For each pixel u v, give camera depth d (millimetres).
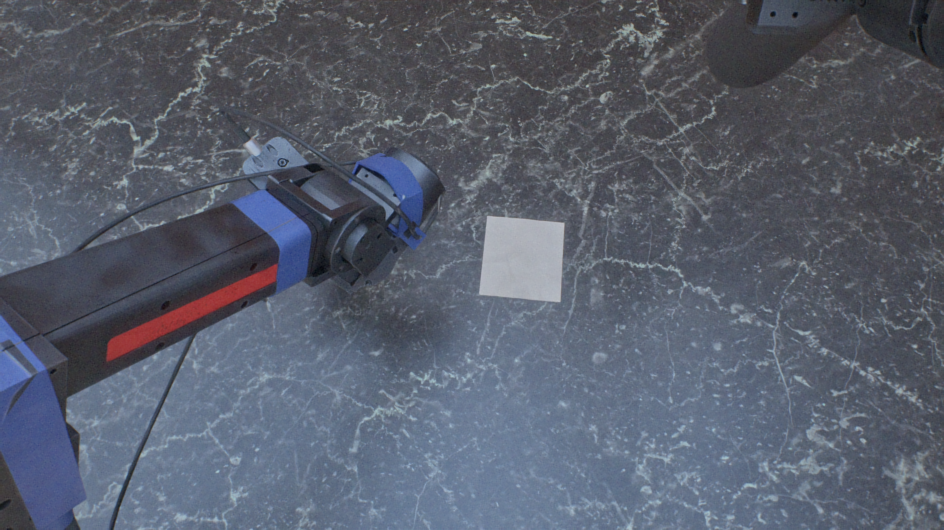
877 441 657
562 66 853
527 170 787
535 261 737
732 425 663
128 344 321
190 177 780
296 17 885
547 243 746
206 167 786
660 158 795
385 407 669
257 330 702
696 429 662
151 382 678
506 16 888
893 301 720
